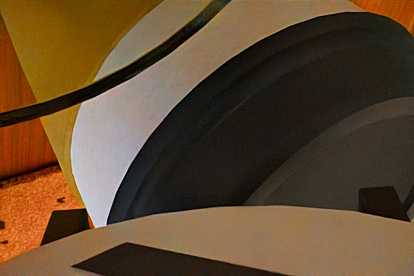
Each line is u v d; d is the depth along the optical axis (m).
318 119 0.103
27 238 0.247
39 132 0.227
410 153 0.129
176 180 0.106
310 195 0.117
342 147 0.113
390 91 0.108
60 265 0.057
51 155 0.236
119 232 0.061
